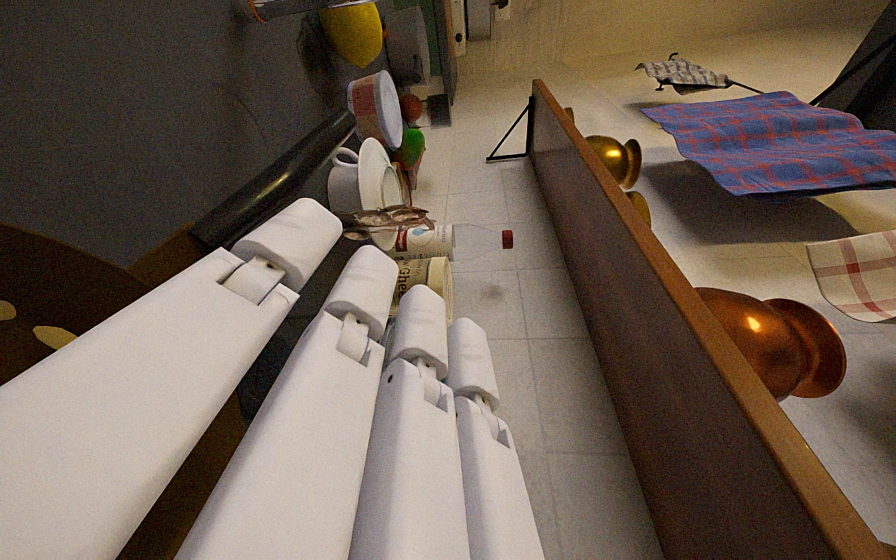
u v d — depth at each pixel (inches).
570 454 12.80
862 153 17.43
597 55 65.13
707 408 7.74
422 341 2.74
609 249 13.34
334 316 2.43
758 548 6.43
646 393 10.76
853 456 11.48
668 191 25.54
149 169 6.59
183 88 7.44
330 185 14.05
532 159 31.84
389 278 3.04
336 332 2.01
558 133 20.93
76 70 5.47
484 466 2.22
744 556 6.80
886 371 13.42
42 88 5.03
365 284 2.67
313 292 12.60
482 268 21.85
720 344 7.77
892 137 18.54
